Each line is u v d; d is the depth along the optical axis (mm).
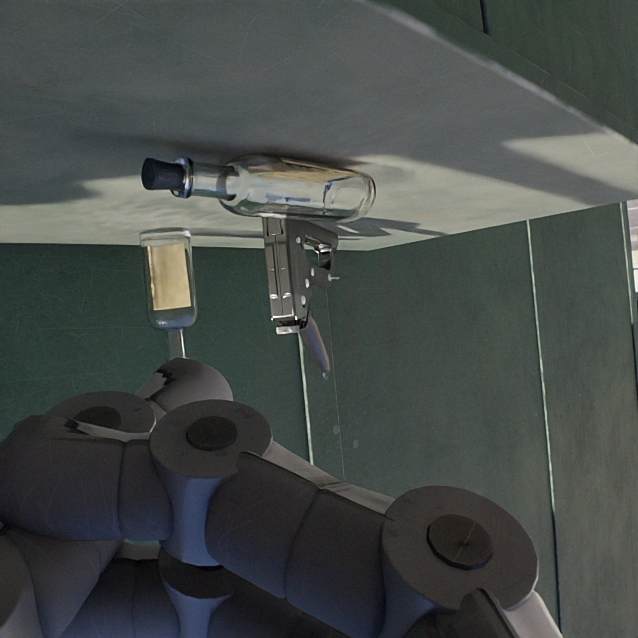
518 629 52
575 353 1429
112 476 68
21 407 489
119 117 225
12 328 488
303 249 489
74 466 67
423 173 374
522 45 272
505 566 57
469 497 66
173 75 192
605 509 1529
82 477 67
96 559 74
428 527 61
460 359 1024
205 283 636
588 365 1492
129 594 78
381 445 844
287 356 719
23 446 68
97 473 67
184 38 167
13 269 491
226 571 80
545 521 1241
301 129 261
